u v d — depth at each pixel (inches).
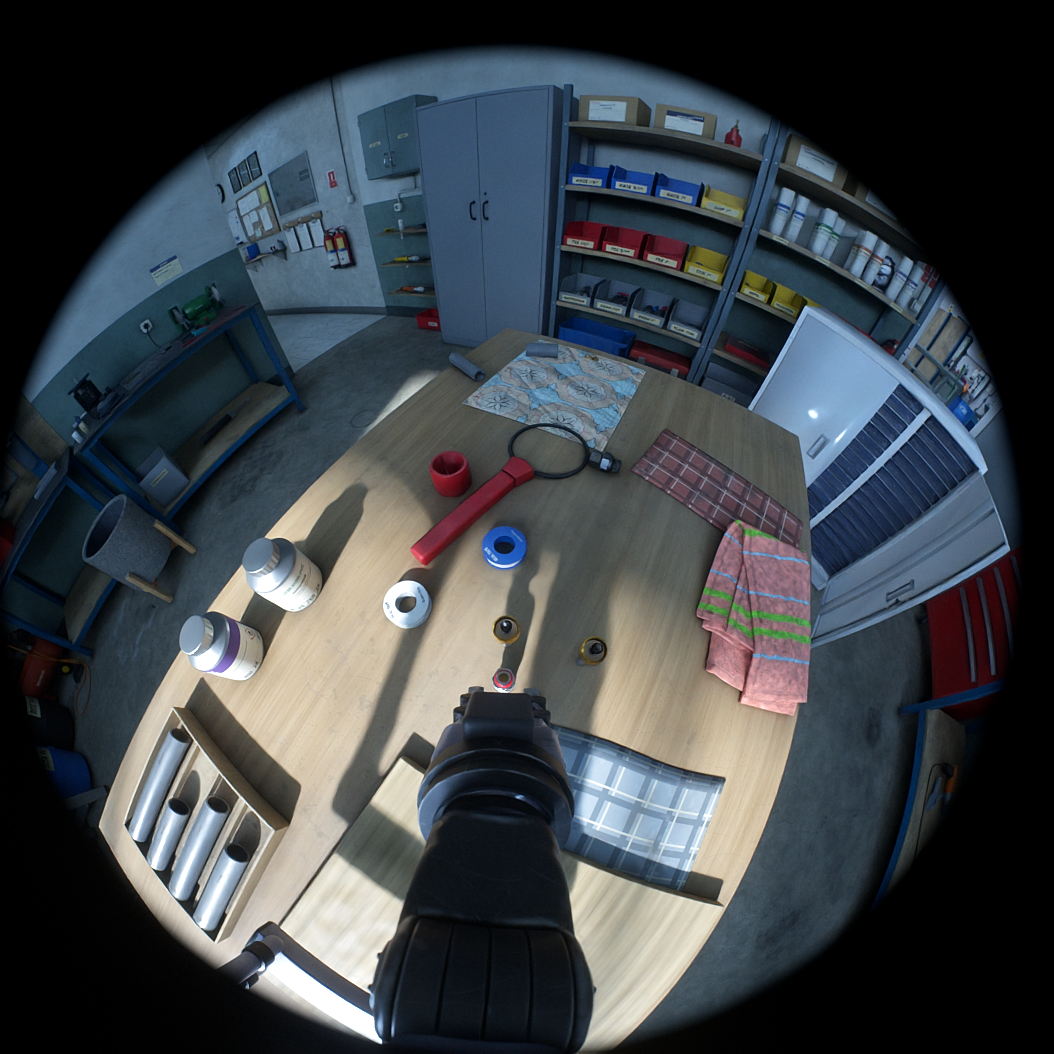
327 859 8.43
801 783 31.23
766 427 21.23
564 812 3.99
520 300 68.10
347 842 8.51
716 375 68.45
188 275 39.37
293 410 75.62
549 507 16.73
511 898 2.39
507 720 4.95
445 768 4.48
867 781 28.28
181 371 52.60
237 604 13.95
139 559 38.13
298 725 11.24
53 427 25.86
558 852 3.19
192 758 9.37
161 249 28.86
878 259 20.12
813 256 27.82
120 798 7.35
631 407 21.34
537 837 3.23
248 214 74.17
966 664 22.74
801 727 35.77
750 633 12.18
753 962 15.93
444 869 2.67
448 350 87.54
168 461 47.18
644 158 35.25
